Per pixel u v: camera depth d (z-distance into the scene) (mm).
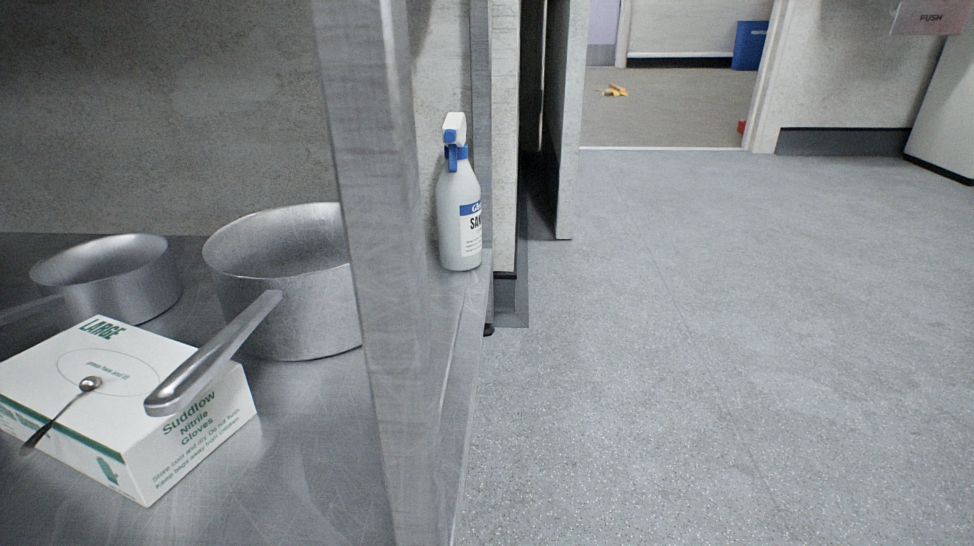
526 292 1130
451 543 406
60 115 896
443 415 532
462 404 546
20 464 480
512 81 819
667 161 2048
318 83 840
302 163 910
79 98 879
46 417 441
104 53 839
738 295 1115
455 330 670
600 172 1925
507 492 673
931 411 797
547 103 1802
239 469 473
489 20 721
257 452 490
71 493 451
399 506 314
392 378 264
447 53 805
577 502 658
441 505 336
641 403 819
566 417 793
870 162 2008
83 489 455
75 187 963
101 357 515
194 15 802
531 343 966
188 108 875
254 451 491
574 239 1386
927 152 1901
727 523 630
